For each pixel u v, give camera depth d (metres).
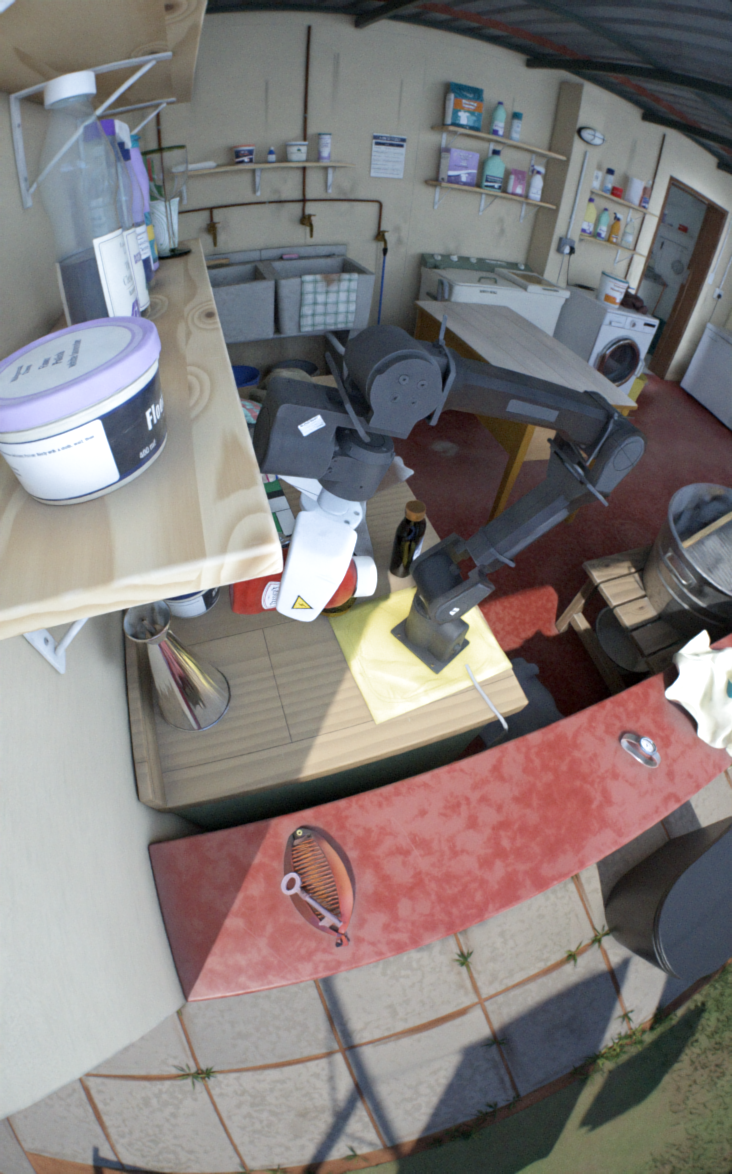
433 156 1.739
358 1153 0.642
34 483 0.211
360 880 0.444
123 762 0.470
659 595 1.289
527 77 1.249
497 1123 0.695
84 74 0.117
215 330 0.379
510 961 1.062
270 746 0.581
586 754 0.536
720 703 0.518
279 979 0.372
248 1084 0.794
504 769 0.525
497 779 0.518
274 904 0.423
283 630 0.688
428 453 2.442
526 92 1.349
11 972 0.147
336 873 0.431
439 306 2.016
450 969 1.055
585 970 1.018
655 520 2.272
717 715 0.523
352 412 0.307
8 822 0.216
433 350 0.306
